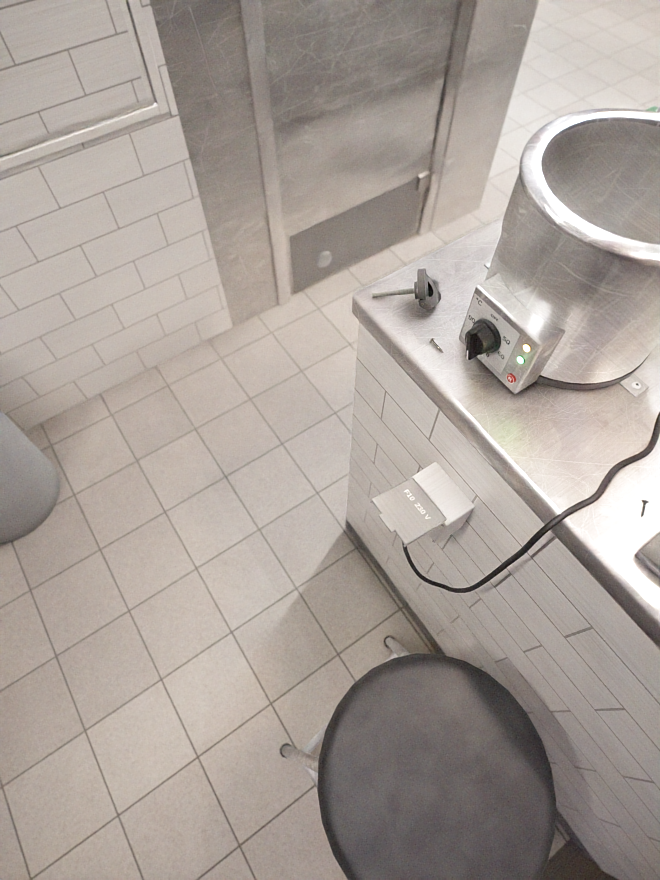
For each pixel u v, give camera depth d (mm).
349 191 1680
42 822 1157
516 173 2243
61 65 999
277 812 1164
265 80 1238
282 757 1214
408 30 1372
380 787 671
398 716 710
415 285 647
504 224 540
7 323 1336
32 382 1520
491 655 964
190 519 1496
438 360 625
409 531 656
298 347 1794
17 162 1077
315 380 1727
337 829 652
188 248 1484
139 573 1422
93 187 1206
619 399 596
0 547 1460
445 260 705
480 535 738
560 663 727
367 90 1437
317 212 1668
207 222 1456
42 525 1490
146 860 1124
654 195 567
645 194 573
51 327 1419
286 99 1320
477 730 701
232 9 1098
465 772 677
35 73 985
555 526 544
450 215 2055
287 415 1663
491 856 637
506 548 689
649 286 452
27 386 1520
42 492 1440
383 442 880
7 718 1256
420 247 2027
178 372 1746
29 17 921
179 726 1246
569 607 626
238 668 1306
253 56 1182
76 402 1679
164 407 1680
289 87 1301
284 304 1889
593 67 2649
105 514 1505
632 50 2726
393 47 1384
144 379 1733
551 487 544
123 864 1121
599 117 520
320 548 1453
